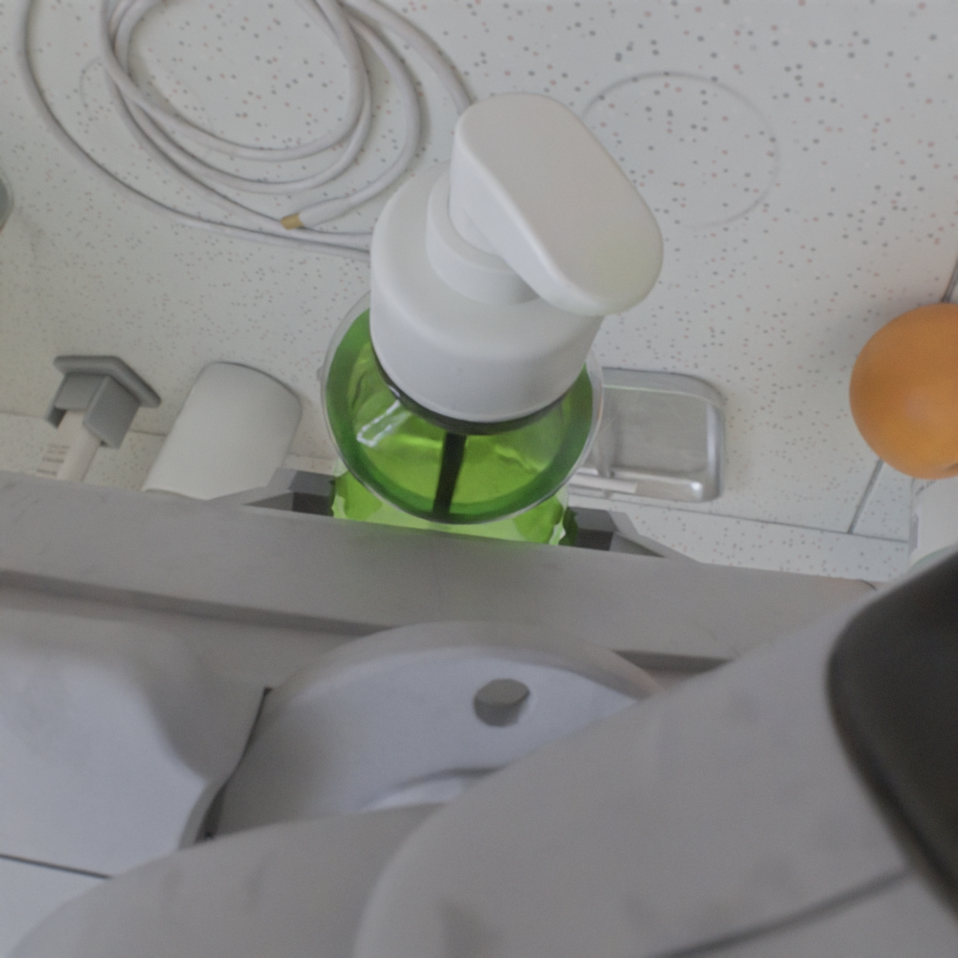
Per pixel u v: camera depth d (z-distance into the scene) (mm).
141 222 394
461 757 87
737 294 329
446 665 83
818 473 438
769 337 347
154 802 78
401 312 101
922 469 286
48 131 342
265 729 85
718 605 132
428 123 290
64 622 79
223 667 98
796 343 345
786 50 221
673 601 131
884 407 282
